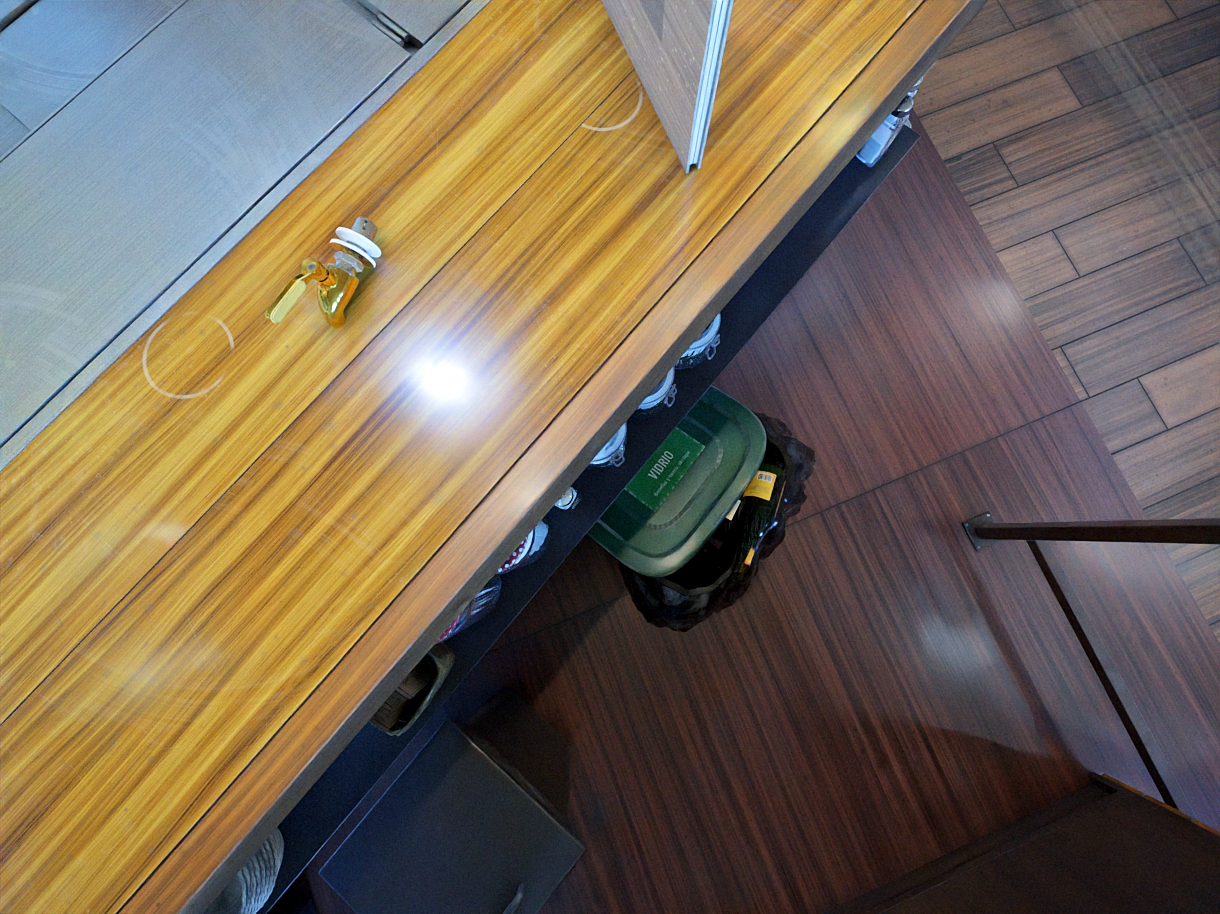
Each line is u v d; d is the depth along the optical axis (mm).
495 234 440
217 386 419
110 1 628
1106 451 1418
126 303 428
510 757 991
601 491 774
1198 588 1358
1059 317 1482
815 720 1307
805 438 1426
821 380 1453
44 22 623
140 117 457
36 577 394
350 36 470
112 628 388
